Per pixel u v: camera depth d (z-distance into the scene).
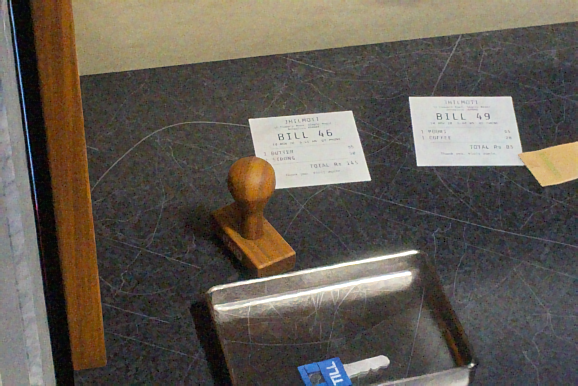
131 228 1.008
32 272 0.496
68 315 0.886
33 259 0.553
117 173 1.047
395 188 1.039
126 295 0.964
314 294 0.961
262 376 0.912
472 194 1.036
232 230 0.983
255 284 0.948
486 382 0.916
